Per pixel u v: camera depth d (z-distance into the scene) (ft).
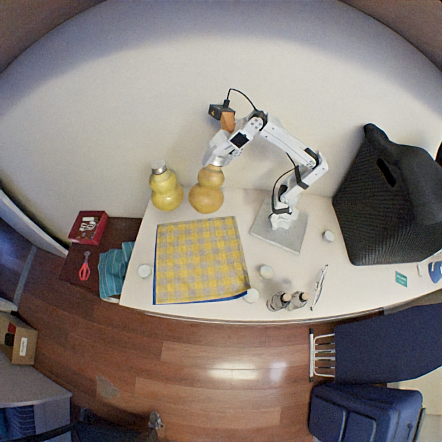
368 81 0.805
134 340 3.106
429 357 0.834
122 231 2.553
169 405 2.369
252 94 1.154
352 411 1.166
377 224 1.127
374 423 0.684
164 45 0.835
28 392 1.191
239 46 0.841
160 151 1.681
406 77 0.593
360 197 1.364
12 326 2.419
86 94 1.085
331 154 1.503
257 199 1.951
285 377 2.665
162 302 1.353
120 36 0.717
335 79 0.900
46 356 2.516
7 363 1.508
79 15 0.448
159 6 0.563
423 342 1.048
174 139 1.560
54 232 3.594
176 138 1.550
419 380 1.097
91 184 2.105
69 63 0.788
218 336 3.219
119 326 3.246
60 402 1.681
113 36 0.704
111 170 1.899
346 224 1.604
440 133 0.783
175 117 1.366
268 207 1.832
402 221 0.853
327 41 0.665
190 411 2.315
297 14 0.554
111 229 2.574
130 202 2.411
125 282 1.444
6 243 4.268
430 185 0.635
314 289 1.345
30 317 2.994
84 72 0.904
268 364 2.855
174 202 1.700
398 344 1.411
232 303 1.361
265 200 1.885
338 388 1.909
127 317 3.372
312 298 1.349
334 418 1.341
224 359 2.954
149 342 3.108
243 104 1.236
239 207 1.889
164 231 1.725
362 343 1.972
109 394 2.338
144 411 2.231
